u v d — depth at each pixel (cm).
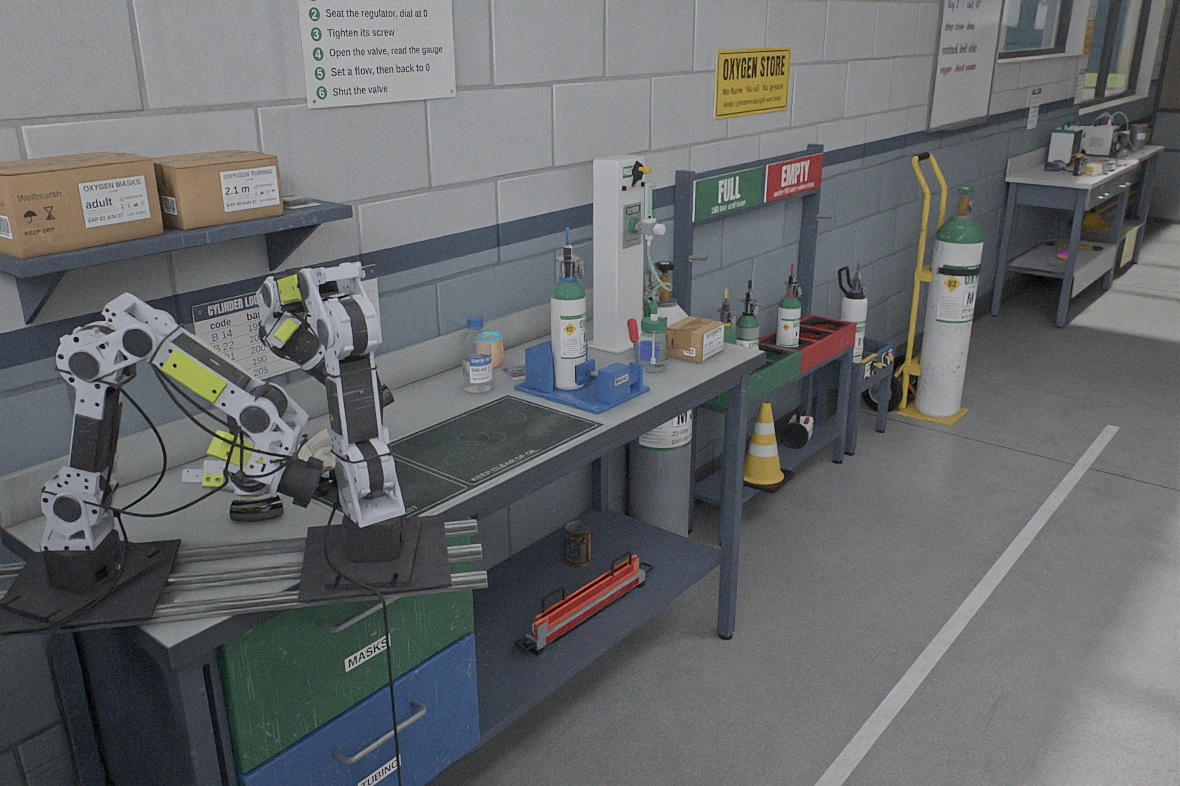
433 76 227.3
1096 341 559.9
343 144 212.9
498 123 247.8
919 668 278.7
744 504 373.6
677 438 308.1
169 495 183.6
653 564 280.8
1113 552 338.8
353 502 150.3
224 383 135.7
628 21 278.8
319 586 148.9
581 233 283.4
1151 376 504.9
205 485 148.2
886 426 444.4
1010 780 237.7
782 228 377.8
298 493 142.8
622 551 287.7
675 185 314.2
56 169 151.4
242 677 153.1
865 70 403.7
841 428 401.5
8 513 171.9
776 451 354.1
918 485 388.1
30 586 147.4
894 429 441.2
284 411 142.3
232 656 150.8
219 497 182.8
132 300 137.4
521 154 256.8
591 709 262.8
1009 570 328.1
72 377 135.5
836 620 301.3
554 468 200.4
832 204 407.5
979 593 315.0
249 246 200.6
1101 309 621.2
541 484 204.5
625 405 225.5
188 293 192.4
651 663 281.5
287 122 201.2
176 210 170.6
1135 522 358.9
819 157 374.3
